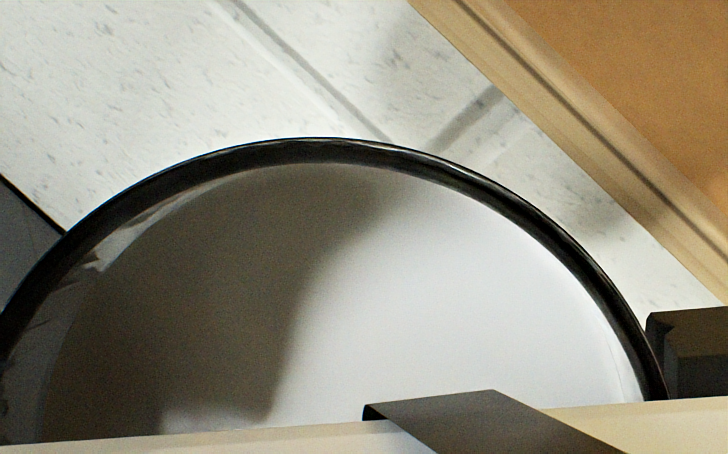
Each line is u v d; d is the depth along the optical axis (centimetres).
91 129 44.7
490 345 18.6
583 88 30.2
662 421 13.3
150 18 39.1
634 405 13.8
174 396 18.4
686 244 31.4
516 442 11.6
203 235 18.2
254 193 18.2
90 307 18.1
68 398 18.3
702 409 13.6
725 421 13.3
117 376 18.3
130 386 18.3
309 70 37.0
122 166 45.2
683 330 18.1
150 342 18.3
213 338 18.3
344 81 36.6
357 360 18.5
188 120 41.5
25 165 48.5
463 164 36.4
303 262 18.3
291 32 36.4
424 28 33.7
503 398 13.5
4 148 48.5
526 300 18.6
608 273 36.4
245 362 18.4
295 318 18.4
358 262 18.4
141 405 18.4
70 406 18.3
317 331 18.4
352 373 18.5
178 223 18.1
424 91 35.3
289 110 38.7
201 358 18.4
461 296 18.5
